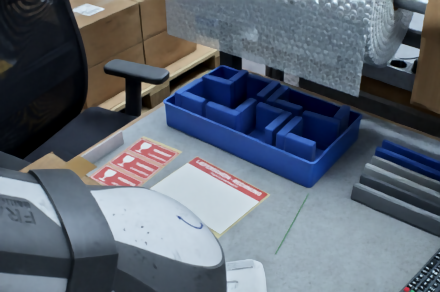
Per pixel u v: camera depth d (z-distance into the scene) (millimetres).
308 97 1117
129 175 1007
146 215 261
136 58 2673
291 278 795
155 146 1081
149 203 272
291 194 953
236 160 1038
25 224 204
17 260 193
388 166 962
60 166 868
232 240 865
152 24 2675
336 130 1001
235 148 1038
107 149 1062
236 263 506
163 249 250
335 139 1014
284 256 833
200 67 3181
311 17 786
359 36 747
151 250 245
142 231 250
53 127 1735
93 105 2550
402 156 976
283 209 922
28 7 1485
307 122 1028
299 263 820
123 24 2514
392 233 864
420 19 1483
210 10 903
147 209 266
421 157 976
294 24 809
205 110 1086
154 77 1659
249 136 999
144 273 236
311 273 802
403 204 869
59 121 1750
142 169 1021
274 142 1003
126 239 240
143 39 2663
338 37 783
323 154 948
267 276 800
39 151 1626
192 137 1105
